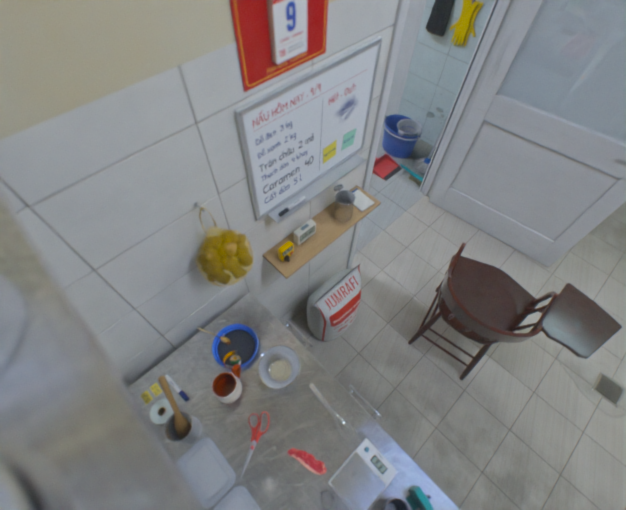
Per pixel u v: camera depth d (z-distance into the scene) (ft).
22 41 1.730
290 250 4.706
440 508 3.522
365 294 7.973
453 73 9.041
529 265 8.431
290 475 3.674
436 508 3.522
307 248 4.907
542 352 7.240
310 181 4.446
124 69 2.134
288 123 3.453
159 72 2.295
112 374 1.049
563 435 6.382
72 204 2.445
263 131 3.275
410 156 10.606
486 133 7.286
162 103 2.446
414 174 9.877
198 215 3.430
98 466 0.895
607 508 5.782
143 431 0.941
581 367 7.072
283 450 3.801
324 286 6.410
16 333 1.060
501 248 8.708
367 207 5.306
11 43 1.706
